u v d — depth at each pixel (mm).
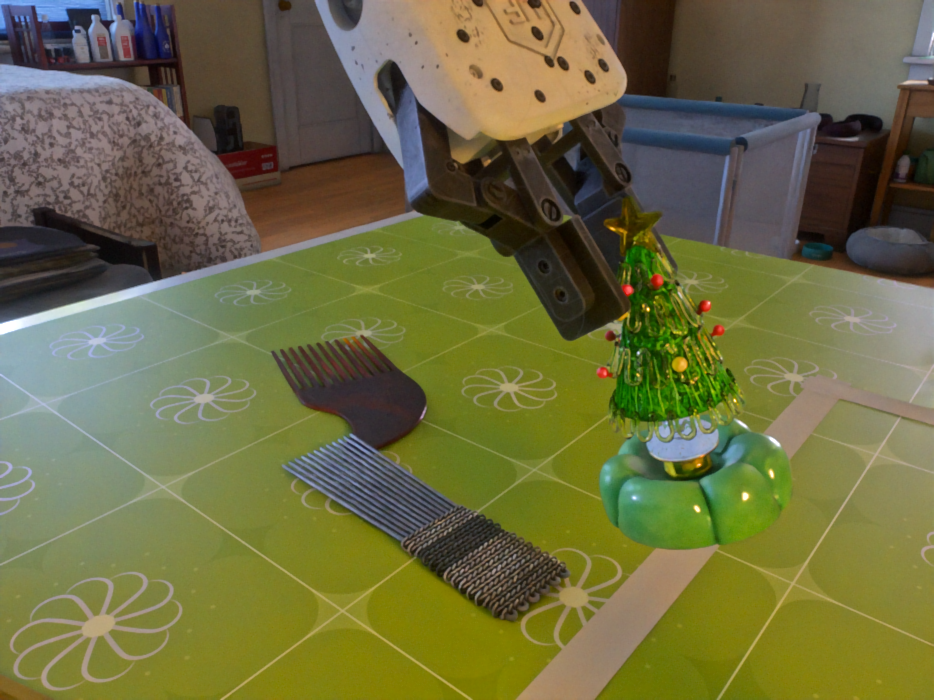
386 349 585
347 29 272
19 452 449
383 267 764
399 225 907
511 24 272
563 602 341
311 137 5018
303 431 473
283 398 512
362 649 315
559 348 590
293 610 335
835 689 299
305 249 817
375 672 304
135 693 294
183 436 467
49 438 463
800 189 2242
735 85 3891
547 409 501
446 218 267
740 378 545
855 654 315
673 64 4053
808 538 383
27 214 1757
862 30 3473
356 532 384
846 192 3291
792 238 2301
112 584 349
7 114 1695
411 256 798
